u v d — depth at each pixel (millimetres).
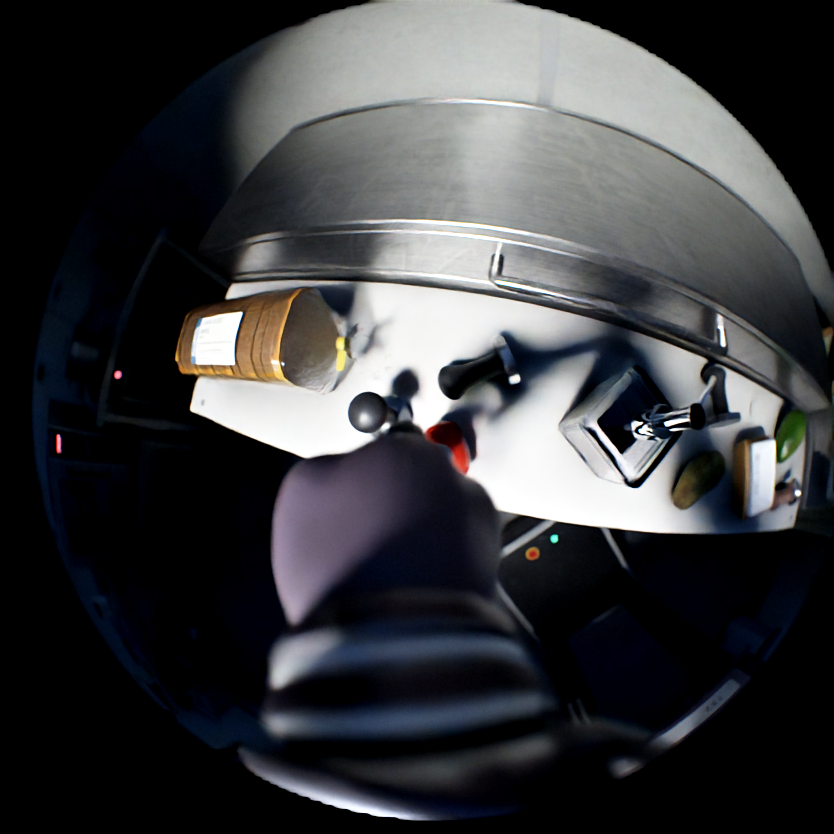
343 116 308
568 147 232
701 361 281
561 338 310
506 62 188
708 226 194
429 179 238
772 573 639
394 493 64
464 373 279
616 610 955
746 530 226
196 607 994
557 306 318
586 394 297
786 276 162
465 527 66
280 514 67
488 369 276
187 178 411
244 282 400
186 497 1124
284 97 251
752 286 175
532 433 298
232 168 447
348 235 263
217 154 366
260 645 1109
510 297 330
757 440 217
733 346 229
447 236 244
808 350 142
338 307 352
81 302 378
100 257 367
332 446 322
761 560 777
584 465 285
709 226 194
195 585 1017
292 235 266
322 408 331
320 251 299
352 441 320
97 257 351
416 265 308
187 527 1097
